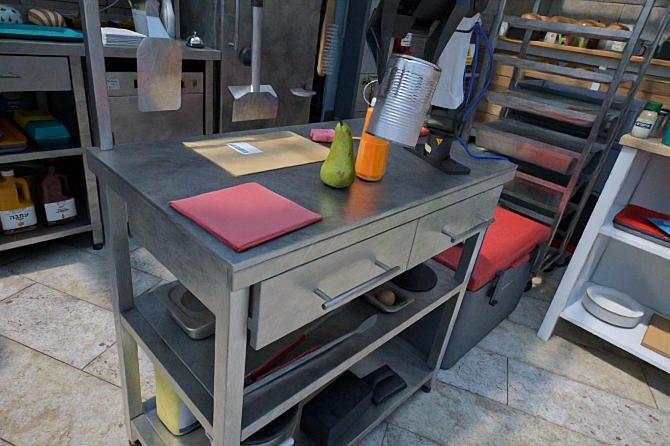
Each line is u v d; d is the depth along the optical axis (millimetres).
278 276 638
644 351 1671
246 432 789
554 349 1858
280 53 2300
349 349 996
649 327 1788
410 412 1460
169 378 873
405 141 591
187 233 629
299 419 1235
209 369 890
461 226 1067
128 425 1182
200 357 915
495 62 4434
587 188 2179
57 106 2078
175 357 906
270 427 980
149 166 810
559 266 2512
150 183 745
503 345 1834
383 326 1085
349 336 1035
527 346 1850
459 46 893
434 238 981
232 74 2149
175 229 654
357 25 3606
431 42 629
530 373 1707
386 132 587
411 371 1460
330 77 3830
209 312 954
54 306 1677
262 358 936
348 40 3707
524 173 2069
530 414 1530
